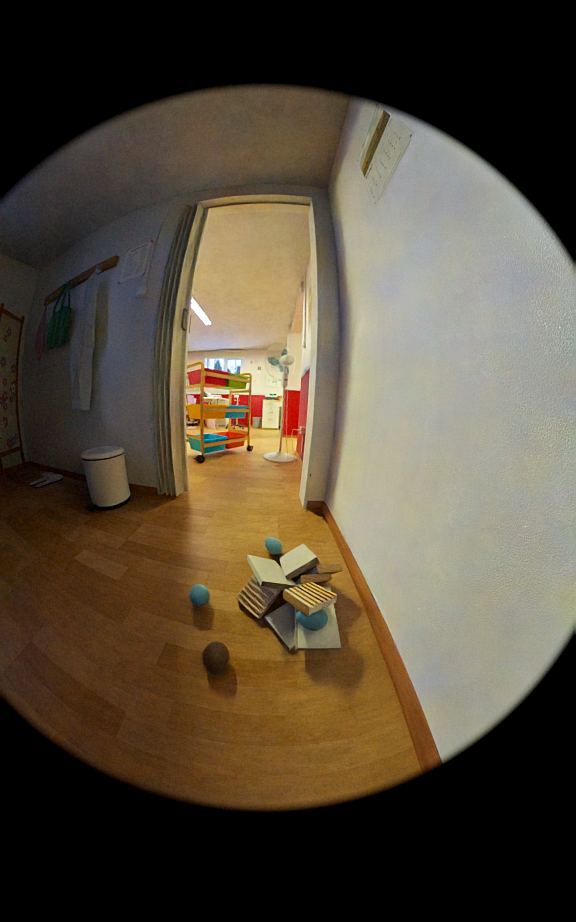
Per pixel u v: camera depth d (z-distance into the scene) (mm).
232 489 1180
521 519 89
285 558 564
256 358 4768
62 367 866
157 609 358
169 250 685
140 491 1007
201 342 4089
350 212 402
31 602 184
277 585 401
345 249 559
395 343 382
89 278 645
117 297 761
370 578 424
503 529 114
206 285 1855
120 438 958
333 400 860
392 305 361
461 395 207
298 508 978
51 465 1055
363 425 588
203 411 1621
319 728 103
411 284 267
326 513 881
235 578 514
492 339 125
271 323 3053
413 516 315
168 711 117
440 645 131
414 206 136
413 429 340
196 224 651
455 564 180
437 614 173
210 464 1667
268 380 4875
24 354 835
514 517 101
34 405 943
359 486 591
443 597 178
